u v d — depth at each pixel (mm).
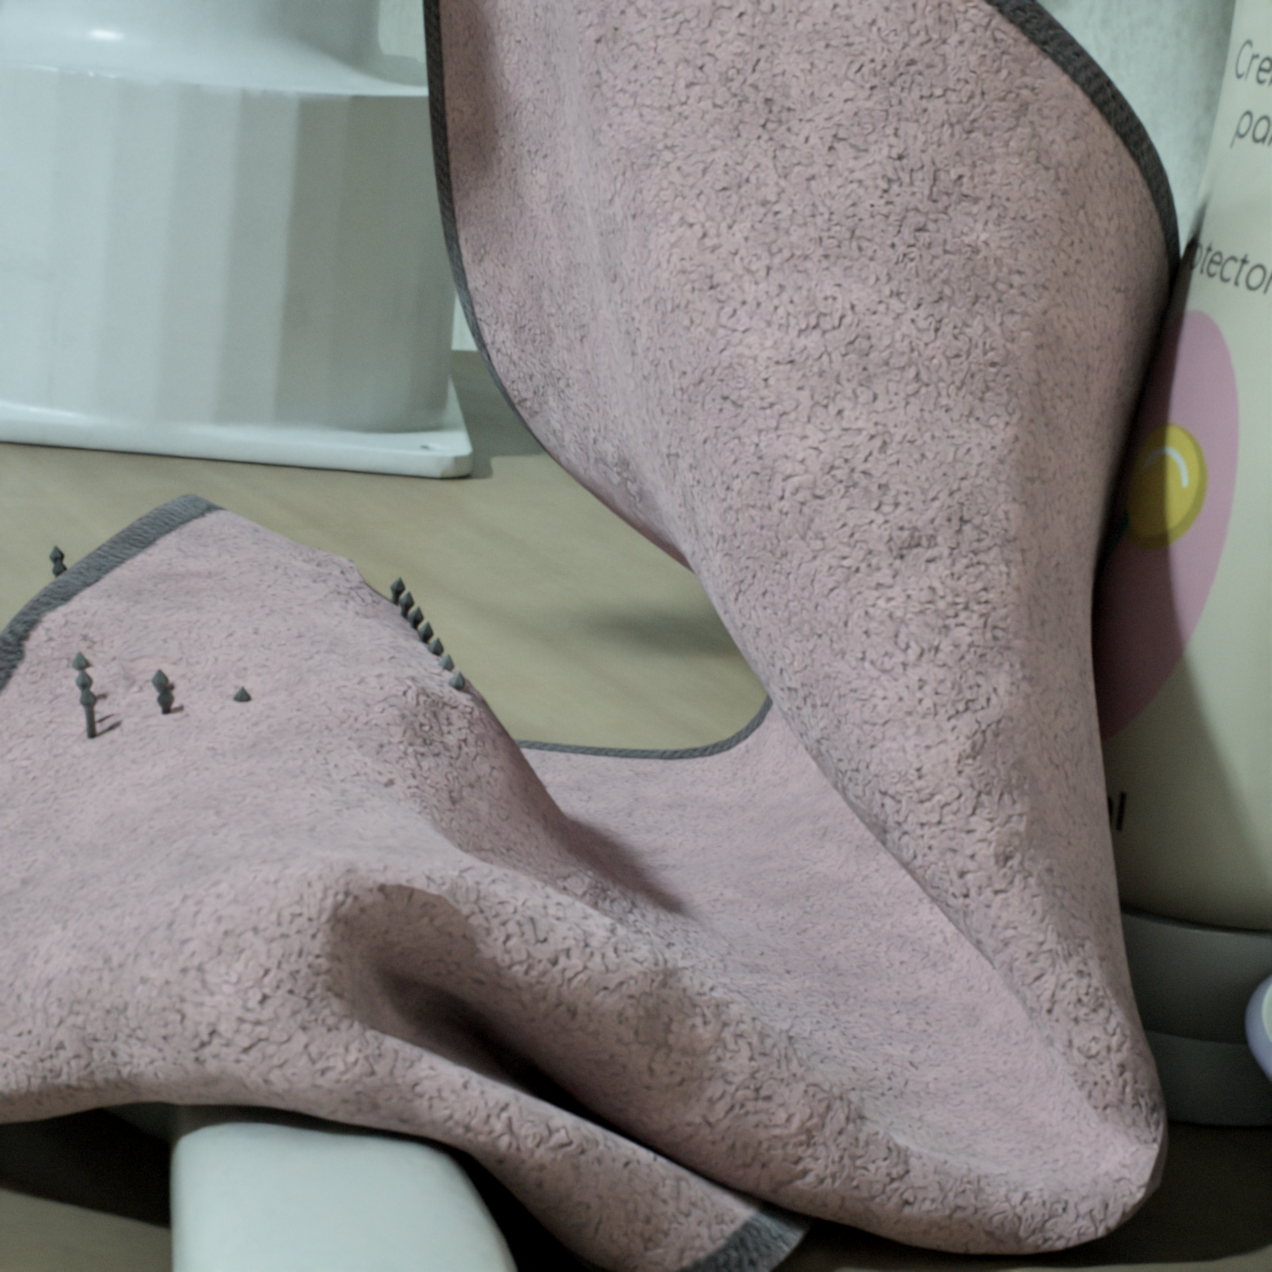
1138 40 783
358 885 321
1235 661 386
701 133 381
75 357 724
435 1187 310
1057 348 383
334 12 746
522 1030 337
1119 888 397
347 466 732
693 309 379
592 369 430
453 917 326
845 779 374
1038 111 387
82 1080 326
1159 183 402
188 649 401
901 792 364
